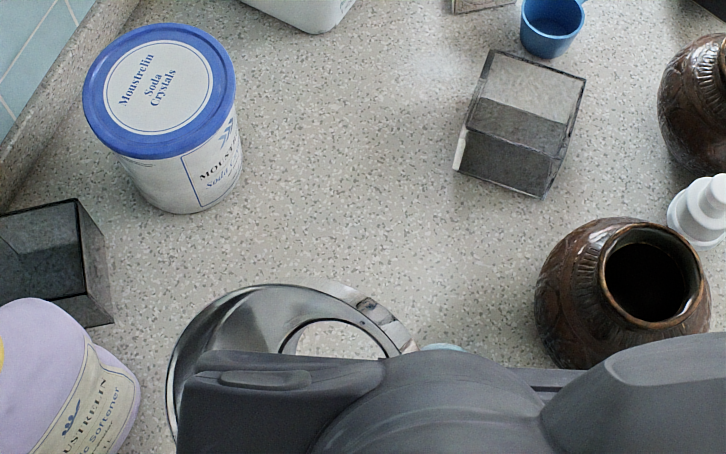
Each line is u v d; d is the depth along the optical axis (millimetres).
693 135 633
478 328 664
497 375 267
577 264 578
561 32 758
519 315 667
